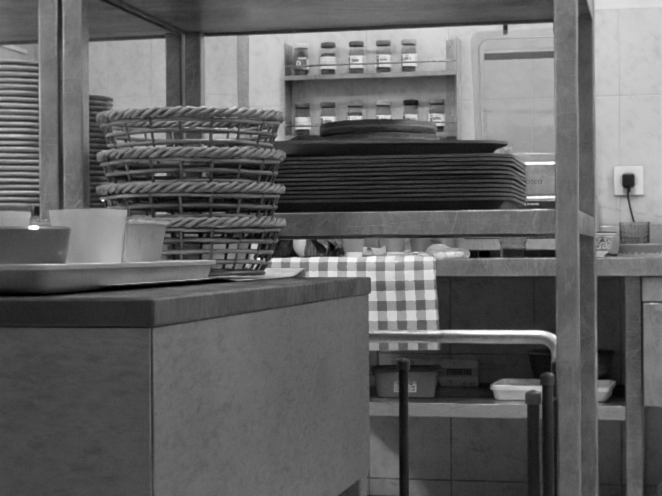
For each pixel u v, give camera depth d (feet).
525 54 13.360
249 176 5.614
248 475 4.097
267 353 4.306
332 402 5.160
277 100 14.741
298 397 4.673
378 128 6.947
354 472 5.524
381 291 12.233
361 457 5.656
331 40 14.619
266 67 14.766
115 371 3.342
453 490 14.343
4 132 6.516
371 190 6.576
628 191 13.885
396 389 12.732
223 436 3.864
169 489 3.435
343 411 5.340
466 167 6.480
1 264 3.658
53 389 3.375
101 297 3.349
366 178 6.587
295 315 4.643
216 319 3.811
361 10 7.295
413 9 7.277
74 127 6.310
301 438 4.708
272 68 14.753
